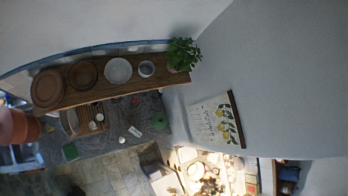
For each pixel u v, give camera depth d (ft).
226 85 2.146
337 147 0.645
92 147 3.538
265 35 1.311
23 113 1.868
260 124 1.683
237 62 1.836
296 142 1.183
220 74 2.211
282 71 1.248
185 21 1.895
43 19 0.801
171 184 4.506
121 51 2.186
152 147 7.188
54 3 0.725
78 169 5.282
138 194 6.258
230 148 2.326
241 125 2.015
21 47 0.871
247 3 1.349
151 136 4.390
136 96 4.450
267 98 1.519
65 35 1.240
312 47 0.824
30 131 2.018
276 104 1.410
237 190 4.577
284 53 1.162
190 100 3.248
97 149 3.592
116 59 2.093
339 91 0.626
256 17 1.325
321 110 0.860
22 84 1.492
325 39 0.648
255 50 1.512
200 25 2.094
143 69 2.419
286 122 1.306
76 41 1.462
